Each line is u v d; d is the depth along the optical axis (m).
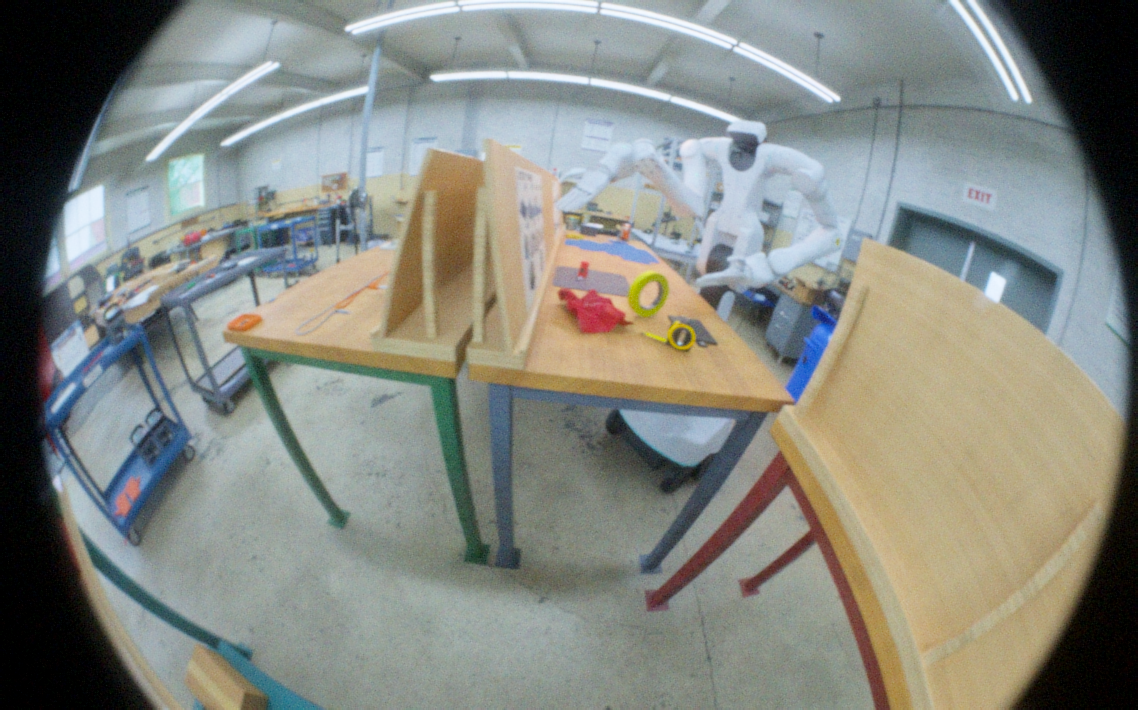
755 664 0.698
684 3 1.578
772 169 0.780
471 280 0.783
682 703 0.599
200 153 2.131
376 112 3.953
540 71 3.098
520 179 0.532
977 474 0.137
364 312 0.612
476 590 0.894
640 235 2.938
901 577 0.194
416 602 0.792
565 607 0.901
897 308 0.280
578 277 1.016
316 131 3.842
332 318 0.567
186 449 0.714
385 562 0.879
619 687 0.658
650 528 1.238
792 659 0.684
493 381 0.530
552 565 1.038
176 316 1.743
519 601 0.893
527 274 0.640
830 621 0.794
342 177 4.576
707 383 0.578
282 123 3.430
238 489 0.817
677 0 1.554
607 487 1.406
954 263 1.323
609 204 5.404
